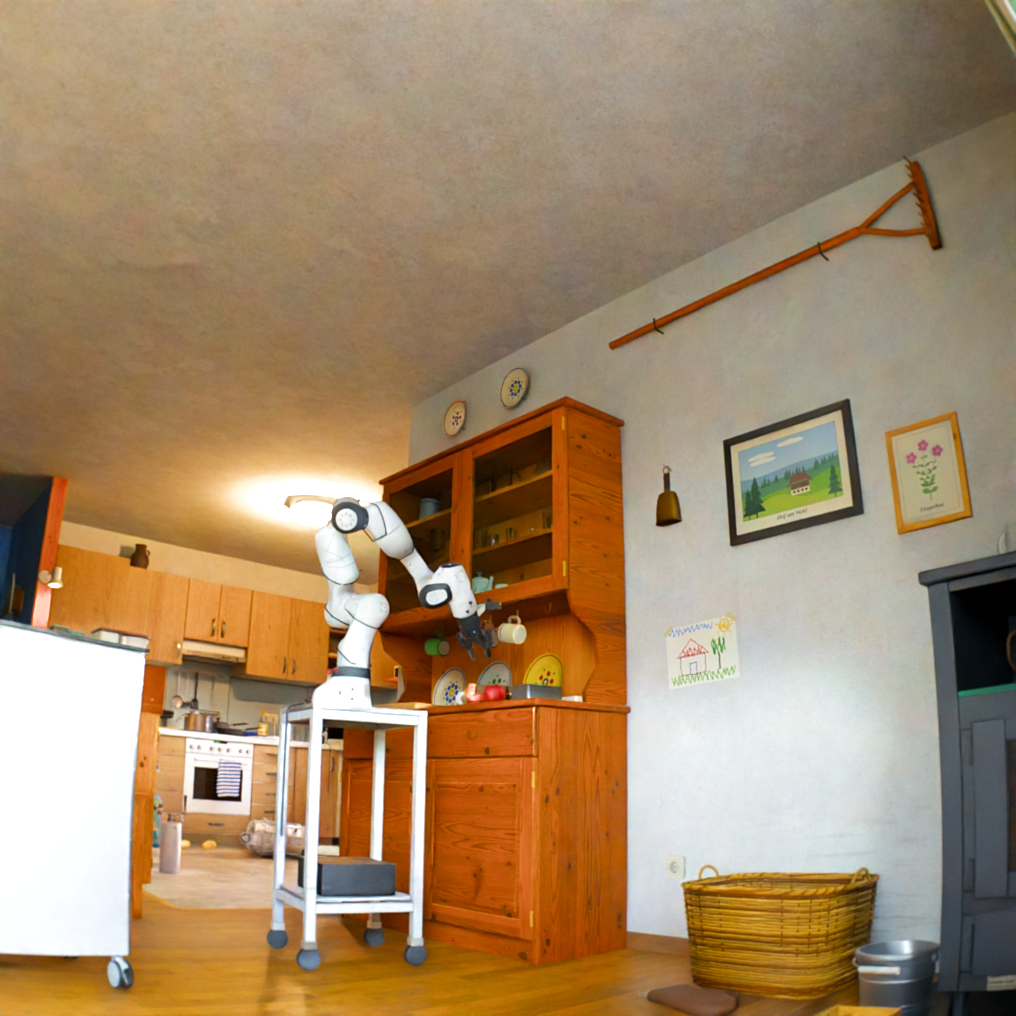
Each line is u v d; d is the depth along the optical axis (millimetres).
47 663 1902
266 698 7684
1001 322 2281
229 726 7145
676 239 3174
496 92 2467
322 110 2531
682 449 3157
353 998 2035
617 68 2355
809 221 2899
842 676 2481
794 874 2403
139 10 2062
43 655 1897
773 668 2673
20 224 2983
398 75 2395
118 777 1987
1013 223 2283
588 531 3130
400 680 4212
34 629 1873
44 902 1750
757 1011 1865
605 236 3174
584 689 2961
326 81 2409
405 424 4885
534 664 3453
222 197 2932
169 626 6875
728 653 2817
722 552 2925
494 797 2829
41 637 1902
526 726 2784
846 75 2293
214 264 3342
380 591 3879
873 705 2381
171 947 2442
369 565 7939
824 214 2853
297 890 2570
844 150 2621
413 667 3918
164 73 2321
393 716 2681
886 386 2557
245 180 2847
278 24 2176
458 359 4140
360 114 2555
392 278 3469
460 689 3771
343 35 2232
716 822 2699
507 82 2425
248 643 7334
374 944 2785
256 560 7849
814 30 2138
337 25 2194
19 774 1784
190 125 2558
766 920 2037
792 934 1976
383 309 3702
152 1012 1677
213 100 2456
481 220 3095
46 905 1751
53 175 2728
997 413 2253
